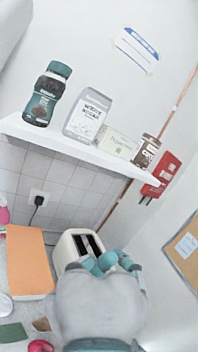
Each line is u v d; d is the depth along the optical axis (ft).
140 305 0.289
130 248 3.695
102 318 0.242
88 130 1.164
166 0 0.747
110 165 1.180
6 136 1.222
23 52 0.854
